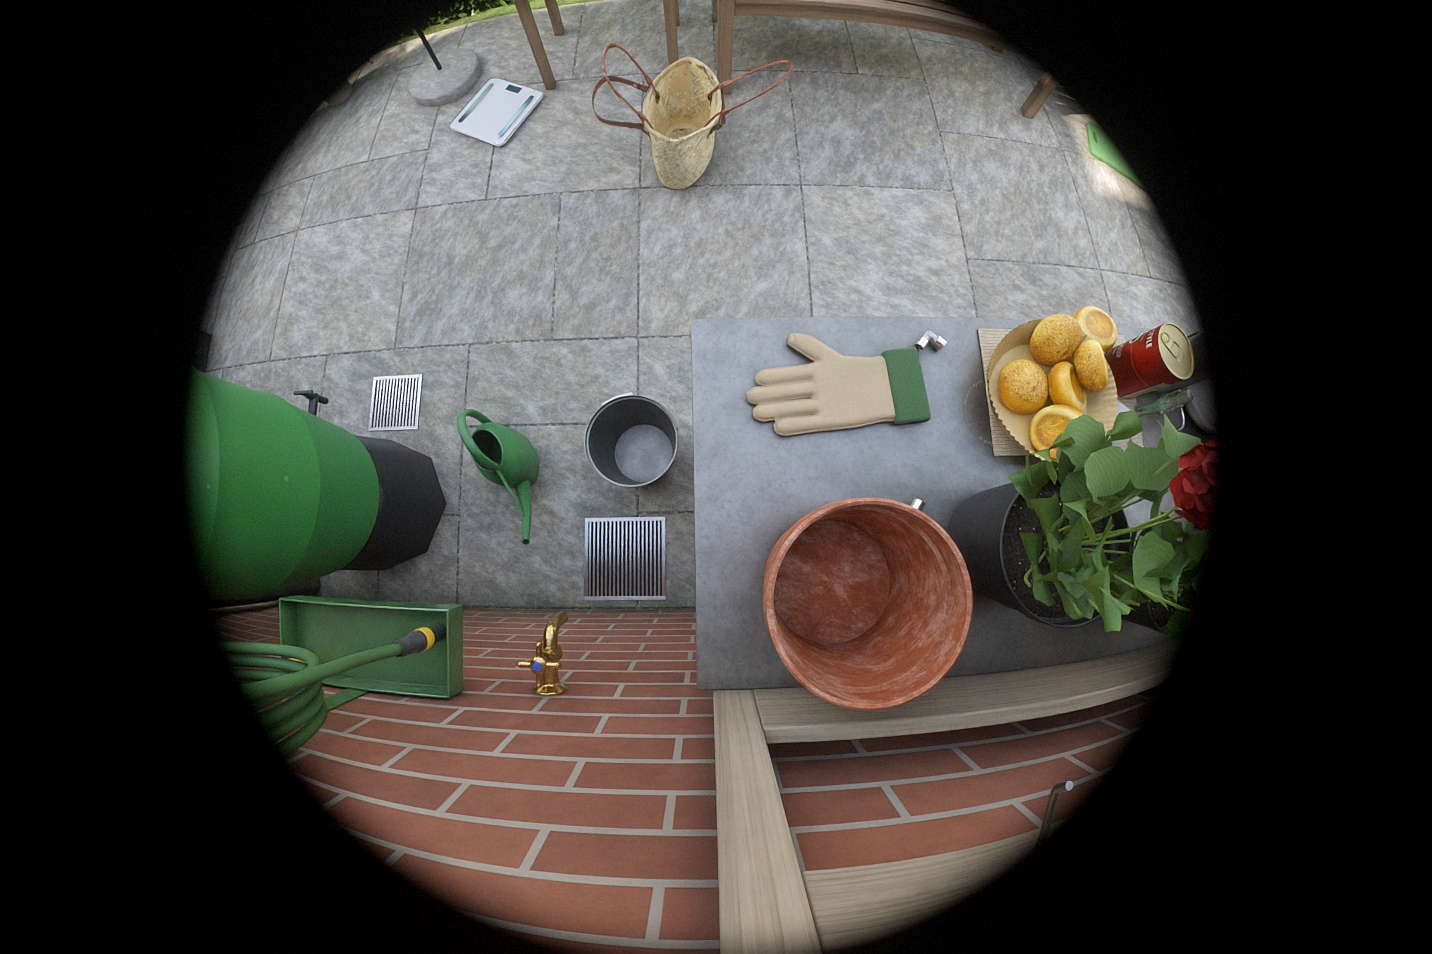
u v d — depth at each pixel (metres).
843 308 1.527
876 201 1.586
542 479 1.461
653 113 1.459
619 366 1.511
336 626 0.704
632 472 1.455
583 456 1.470
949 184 1.595
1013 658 0.549
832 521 0.572
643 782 0.450
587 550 1.422
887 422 0.597
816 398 0.588
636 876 0.309
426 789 0.408
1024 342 0.602
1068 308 1.518
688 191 1.602
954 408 0.598
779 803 0.314
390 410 1.500
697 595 0.569
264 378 1.535
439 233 1.600
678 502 1.444
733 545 0.577
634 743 0.539
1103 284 1.534
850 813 0.382
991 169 1.606
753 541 0.578
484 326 1.541
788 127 1.639
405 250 1.594
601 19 1.749
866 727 0.441
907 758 0.473
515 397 1.501
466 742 0.522
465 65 1.659
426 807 0.377
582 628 1.154
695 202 1.594
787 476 0.589
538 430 1.485
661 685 0.745
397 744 0.497
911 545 0.482
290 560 0.855
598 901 0.279
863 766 0.465
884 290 1.535
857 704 0.397
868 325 0.616
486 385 1.509
